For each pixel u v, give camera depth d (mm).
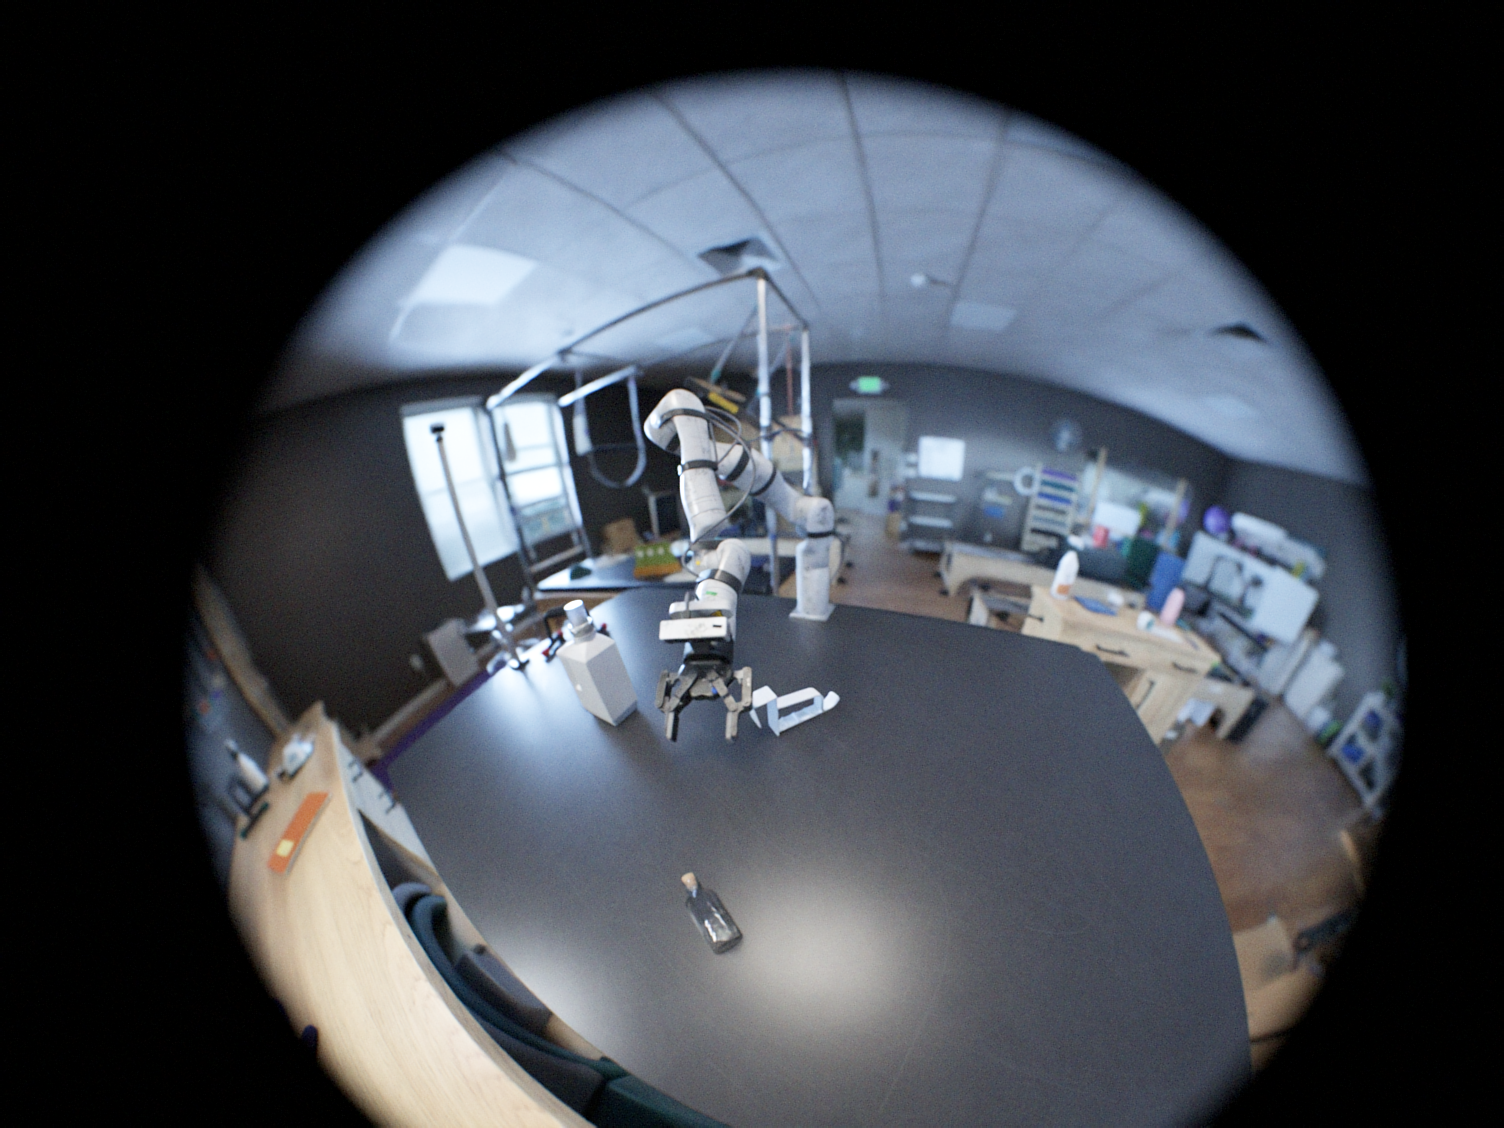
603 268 901
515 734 563
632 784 477
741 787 476
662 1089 153
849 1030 212
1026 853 348
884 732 559
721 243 922
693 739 560
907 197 507
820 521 764
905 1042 195
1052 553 2754
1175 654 809
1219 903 177
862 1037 205
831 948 287
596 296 1176
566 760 513
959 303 1473
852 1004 235
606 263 863
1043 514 3621
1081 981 196
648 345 2269
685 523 5205
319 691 937
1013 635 839
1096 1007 164
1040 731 530
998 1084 136
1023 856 346
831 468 4385
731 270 1233
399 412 1004
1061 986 200
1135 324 792
